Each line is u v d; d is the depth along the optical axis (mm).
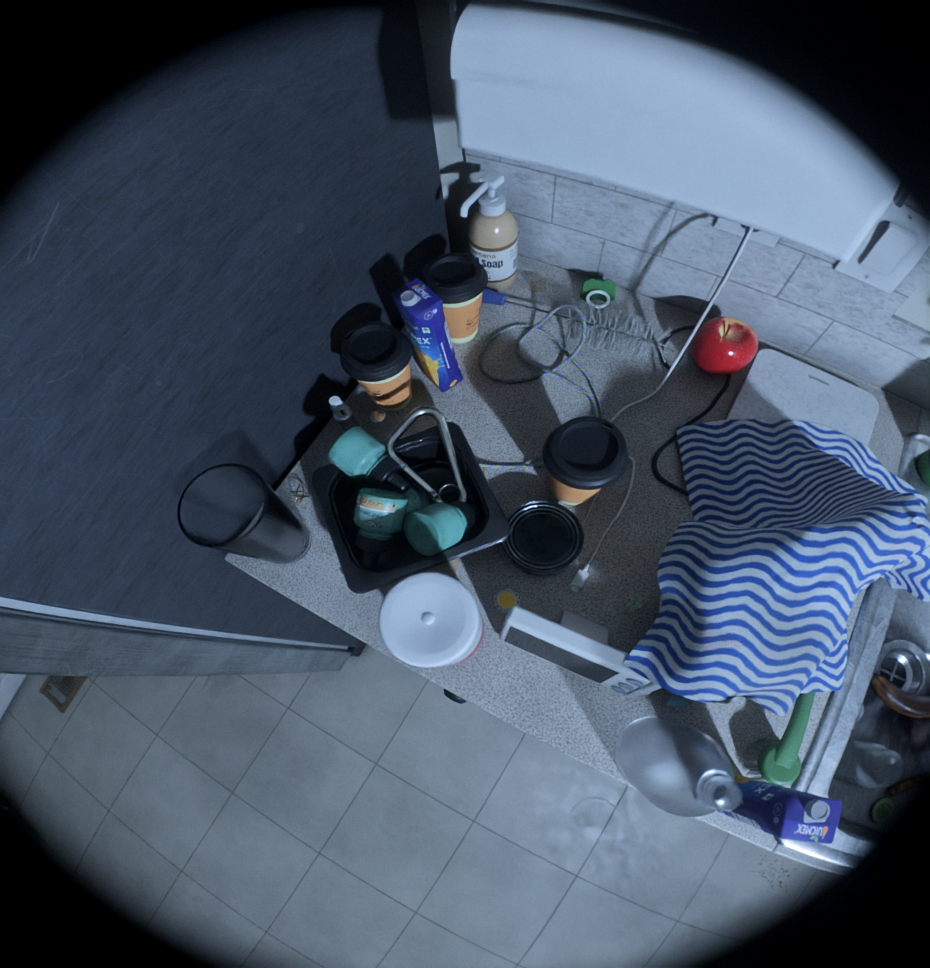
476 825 1209
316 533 574
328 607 540
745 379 581
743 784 372
